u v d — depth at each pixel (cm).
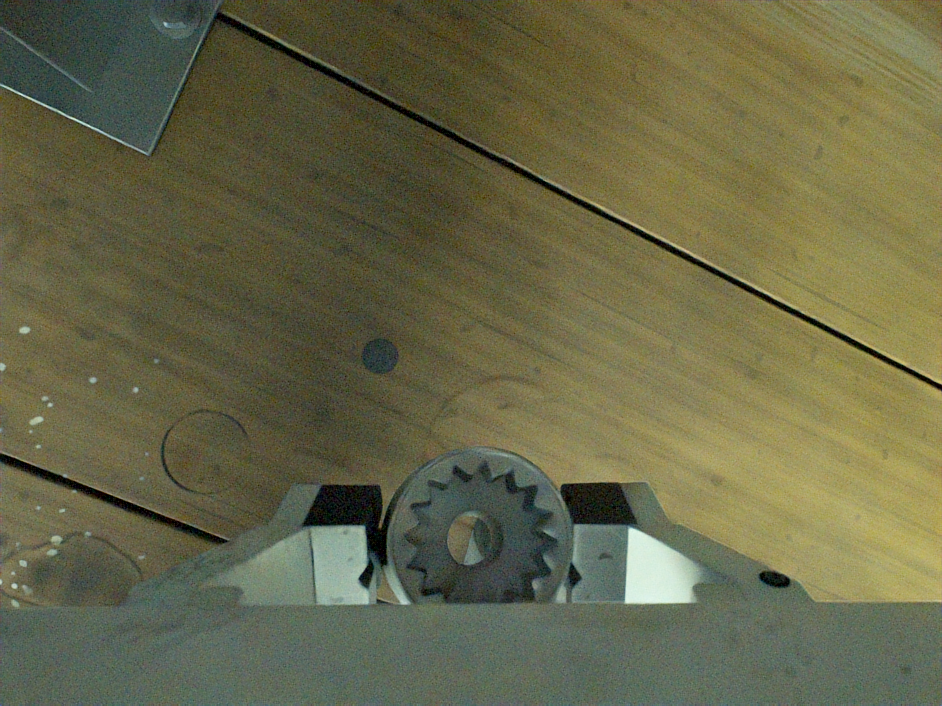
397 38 30.0
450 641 6.3
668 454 33.2
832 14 32.9
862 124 33.5
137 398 29.5
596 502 10.9
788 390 33.9
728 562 9.0
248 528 30.5
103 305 29.0
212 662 6.0
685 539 9.7
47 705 5.6
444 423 31.5
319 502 10.9
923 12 33.5
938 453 35.3
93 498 29.5
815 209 33.4
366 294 30.6
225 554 9.3
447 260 31.0
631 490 11.3
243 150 29.4
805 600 8.2
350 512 10.6
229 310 29.8
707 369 33.2
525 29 30.8
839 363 34.2
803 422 34.1
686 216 32.5
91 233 28.8
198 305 29.6
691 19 31.9
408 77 30.2
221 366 29.9
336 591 10.5
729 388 33.4
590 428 32.5
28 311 28.6
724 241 32.9
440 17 30.2
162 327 29.4
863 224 33.8
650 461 33.1
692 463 33.4
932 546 35.6
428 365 31.2
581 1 31.1
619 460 32.8
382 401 31.0
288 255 30.0
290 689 5.7
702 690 5.7
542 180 31.6
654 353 32.7
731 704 5.6
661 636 6.3
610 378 32.5
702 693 5.7
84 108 28.0
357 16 29.7
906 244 34.2
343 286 30.4
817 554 34.7
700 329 33.0
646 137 32.0
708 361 33.1
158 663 6.0
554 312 31.9
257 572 9.4
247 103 29.3
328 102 29.8
